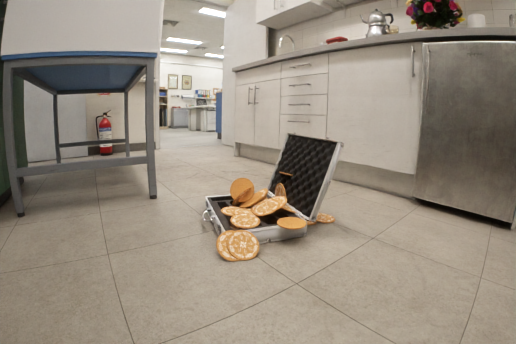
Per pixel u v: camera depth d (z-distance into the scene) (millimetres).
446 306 451
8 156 747
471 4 1111
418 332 394
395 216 1033
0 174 837
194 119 7567
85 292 480
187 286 565
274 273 639
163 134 5962
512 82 706
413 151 1188
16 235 660
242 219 834
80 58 861
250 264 680
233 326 447
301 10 2068
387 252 730
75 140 2345
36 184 1308
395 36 1122
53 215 880
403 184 1312
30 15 663
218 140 4413
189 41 7416
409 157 1210
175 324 437
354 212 1090
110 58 940
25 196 1066
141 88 2826
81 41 833
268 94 2075
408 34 1061
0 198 886
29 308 374
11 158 757
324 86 1608
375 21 1418
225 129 3627
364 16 1804
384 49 1225
